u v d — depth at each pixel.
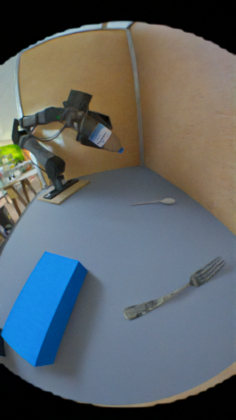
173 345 0.087
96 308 0.142
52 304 0.111
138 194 0.397
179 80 0.183
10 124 2.165
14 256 0.222
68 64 0.229
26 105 0.305
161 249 0.218
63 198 0.418
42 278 0.141
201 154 0.256
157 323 0.117
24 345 0.054
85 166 0.622
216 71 0.078
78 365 0.067
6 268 0.190
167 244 0.225
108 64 0.280
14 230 0.310
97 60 0.251
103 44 0.173
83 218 0.322
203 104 0.172
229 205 0.214
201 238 0.222
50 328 0.087
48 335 0.080
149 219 0.291
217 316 0.101
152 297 0.149
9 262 0.206
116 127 0.526
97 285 0.173
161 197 0.368
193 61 0.098
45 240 0.264
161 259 0.200
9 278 0.171
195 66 0.108
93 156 0.598
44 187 0.585
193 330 0.097
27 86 0.235
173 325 0.110
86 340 0.101
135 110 0.483
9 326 0.068
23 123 0.275
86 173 0.649
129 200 0.371
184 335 0.095
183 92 0.201
